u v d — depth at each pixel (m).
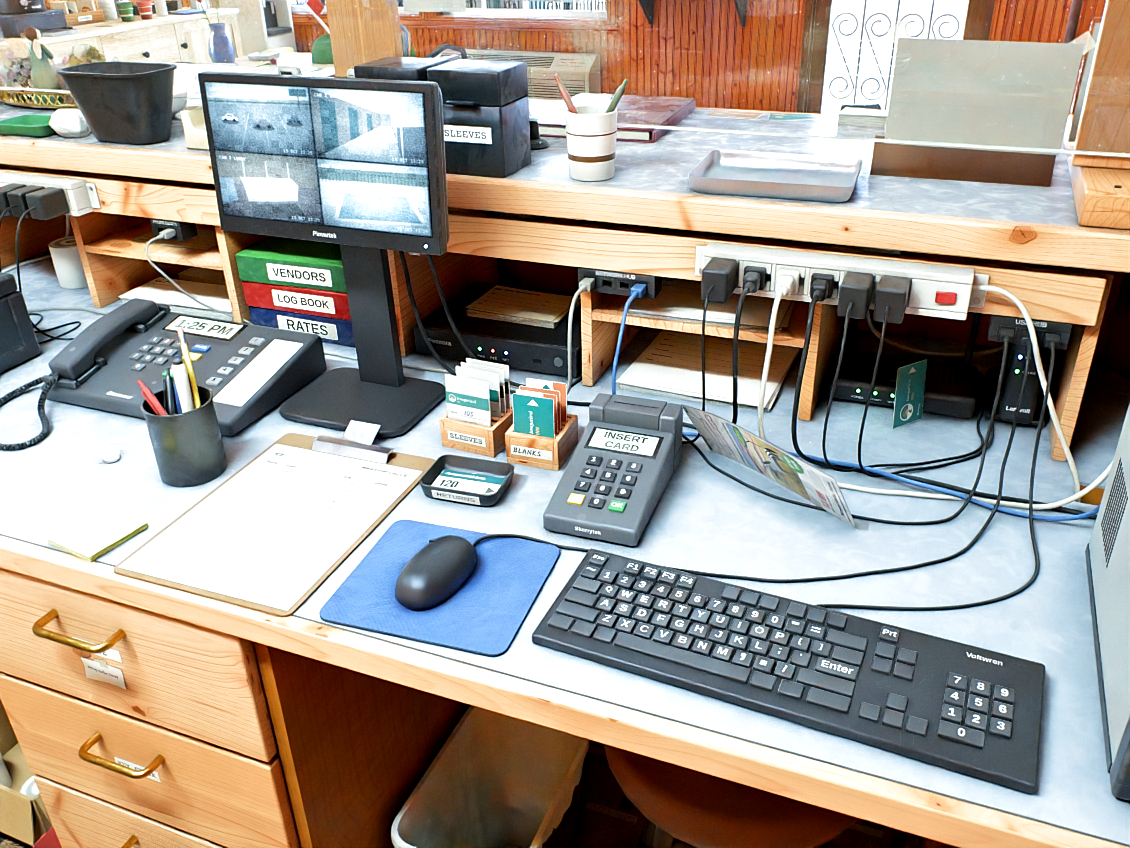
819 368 1.295
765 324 1.262
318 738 1.137
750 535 1.065
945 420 1.284
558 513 1.067
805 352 1.087
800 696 0.829
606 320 1.336
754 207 1.155
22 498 1.167
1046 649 0.896
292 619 0.958
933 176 1.234
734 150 1.304
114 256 1.719
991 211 1.107
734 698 0.839
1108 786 0.759
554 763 1.508
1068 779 0.766
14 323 1.481
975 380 1.314
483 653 0.905
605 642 0.898
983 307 1.119
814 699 0.825
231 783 1.135
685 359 1.448
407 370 1.459
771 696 0.835
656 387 1.368
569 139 1.249
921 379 1.262
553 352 1.405
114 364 1.410
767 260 1.157
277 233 1.240
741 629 0.900
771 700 0.831
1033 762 0.765
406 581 0.957
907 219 1.096
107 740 1.201
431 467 1.167
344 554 1.047
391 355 1.356
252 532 1.087
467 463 1.187
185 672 1.064
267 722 1.070
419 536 1.071
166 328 1.472
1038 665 0.849
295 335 1.424
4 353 1.473
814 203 1.152
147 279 1.798
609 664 0.886
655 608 0.930
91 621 1.089
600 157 1.246
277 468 1.208
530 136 1.432
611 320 1.333
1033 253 1.061
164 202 1.518
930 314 1.113
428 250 1.165
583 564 0.995
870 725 0.803
